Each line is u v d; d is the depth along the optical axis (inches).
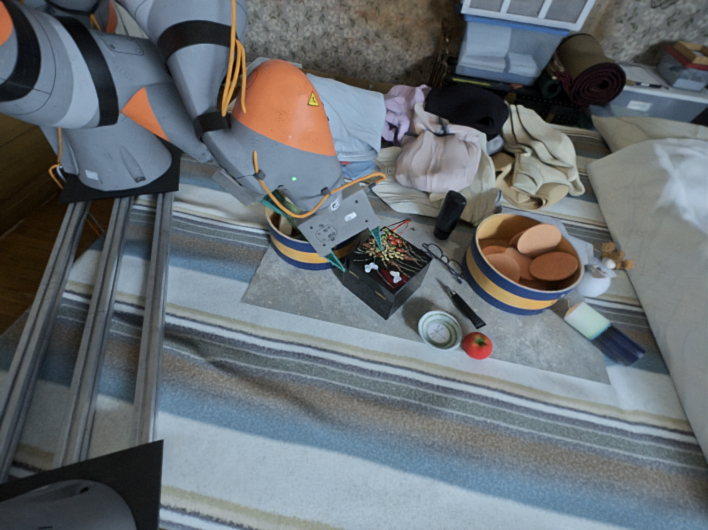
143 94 21.42
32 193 65.88
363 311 28.77
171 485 20.05
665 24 78.50
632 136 45.12
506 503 20.76
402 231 35.34
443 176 37.04
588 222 39.19
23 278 57.08
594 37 83.03
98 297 26.28
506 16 71.29
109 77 17.02
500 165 41.62
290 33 96.42
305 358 25.70
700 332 27.14
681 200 35.23
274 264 31.29
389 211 37.58
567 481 21.75
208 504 19.62
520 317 29.68
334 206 21.25
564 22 70.14
